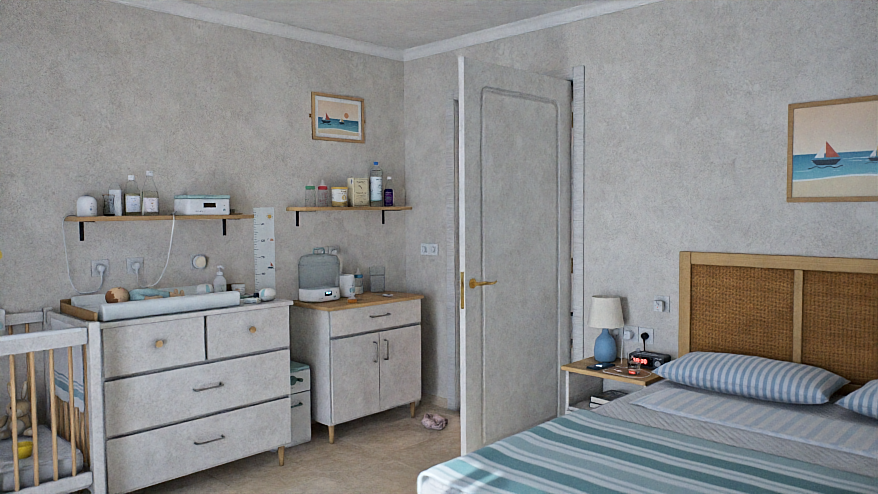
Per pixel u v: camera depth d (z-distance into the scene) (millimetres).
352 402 3991
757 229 3142
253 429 3431
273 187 4063
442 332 4630
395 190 4771
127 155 3445
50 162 3193
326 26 4079
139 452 3021
